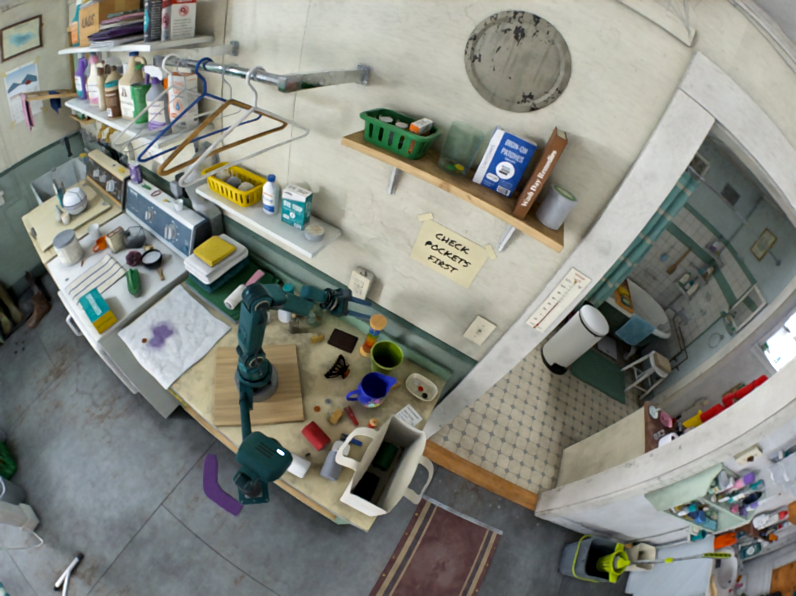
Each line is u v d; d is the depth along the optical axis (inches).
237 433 35.12
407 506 63.33
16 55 28.82
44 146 54.88
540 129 22.15
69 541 33.96
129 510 45.60
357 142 24.96
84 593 27.42
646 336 98.33
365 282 41.47
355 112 29.06
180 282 48.80
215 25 27.92
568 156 22.27
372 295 44.63
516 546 59.41
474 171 26.73
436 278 37.34
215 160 42.81
